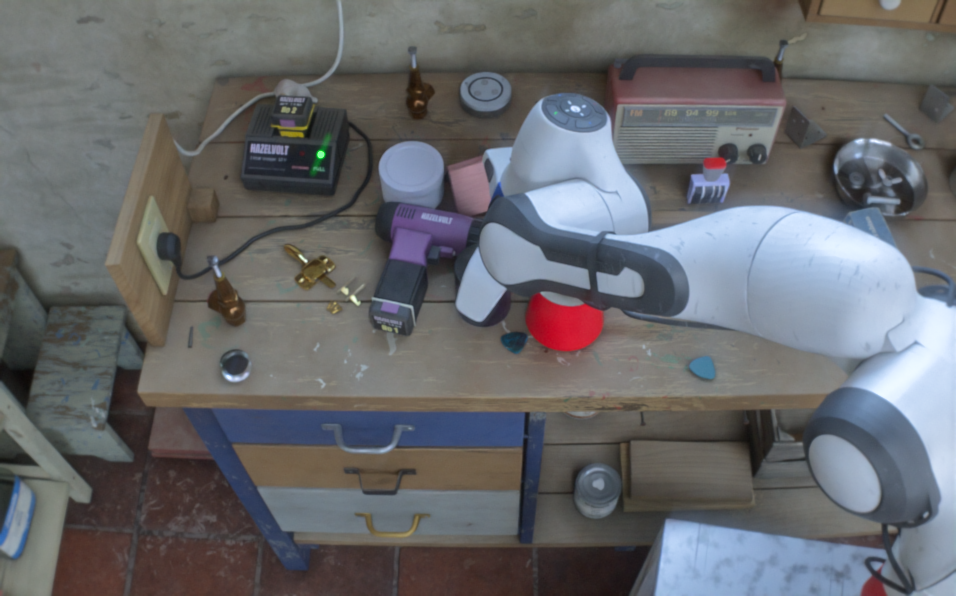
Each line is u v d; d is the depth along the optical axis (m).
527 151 0.958
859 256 0.664
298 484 1.467
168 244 1.160
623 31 1.444
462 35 1.454
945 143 1.422
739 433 1.878
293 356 1.205
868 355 0.679
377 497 1.507
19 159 1.680
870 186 1.352
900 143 1.420
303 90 1.414
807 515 1.772
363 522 1.609
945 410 0.625
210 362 1.200
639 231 0.938
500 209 0.897
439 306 1.248
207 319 1.238
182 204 1.285
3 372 2.186
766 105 1.278
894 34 1.425
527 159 0.963
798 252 0.694
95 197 1.780
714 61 1.264
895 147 1.361
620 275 0.795
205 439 1.370
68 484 1.889
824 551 1.242
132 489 2.017
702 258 0.752
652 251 0.771
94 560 1.917
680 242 0.766
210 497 2.010
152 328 1.173
